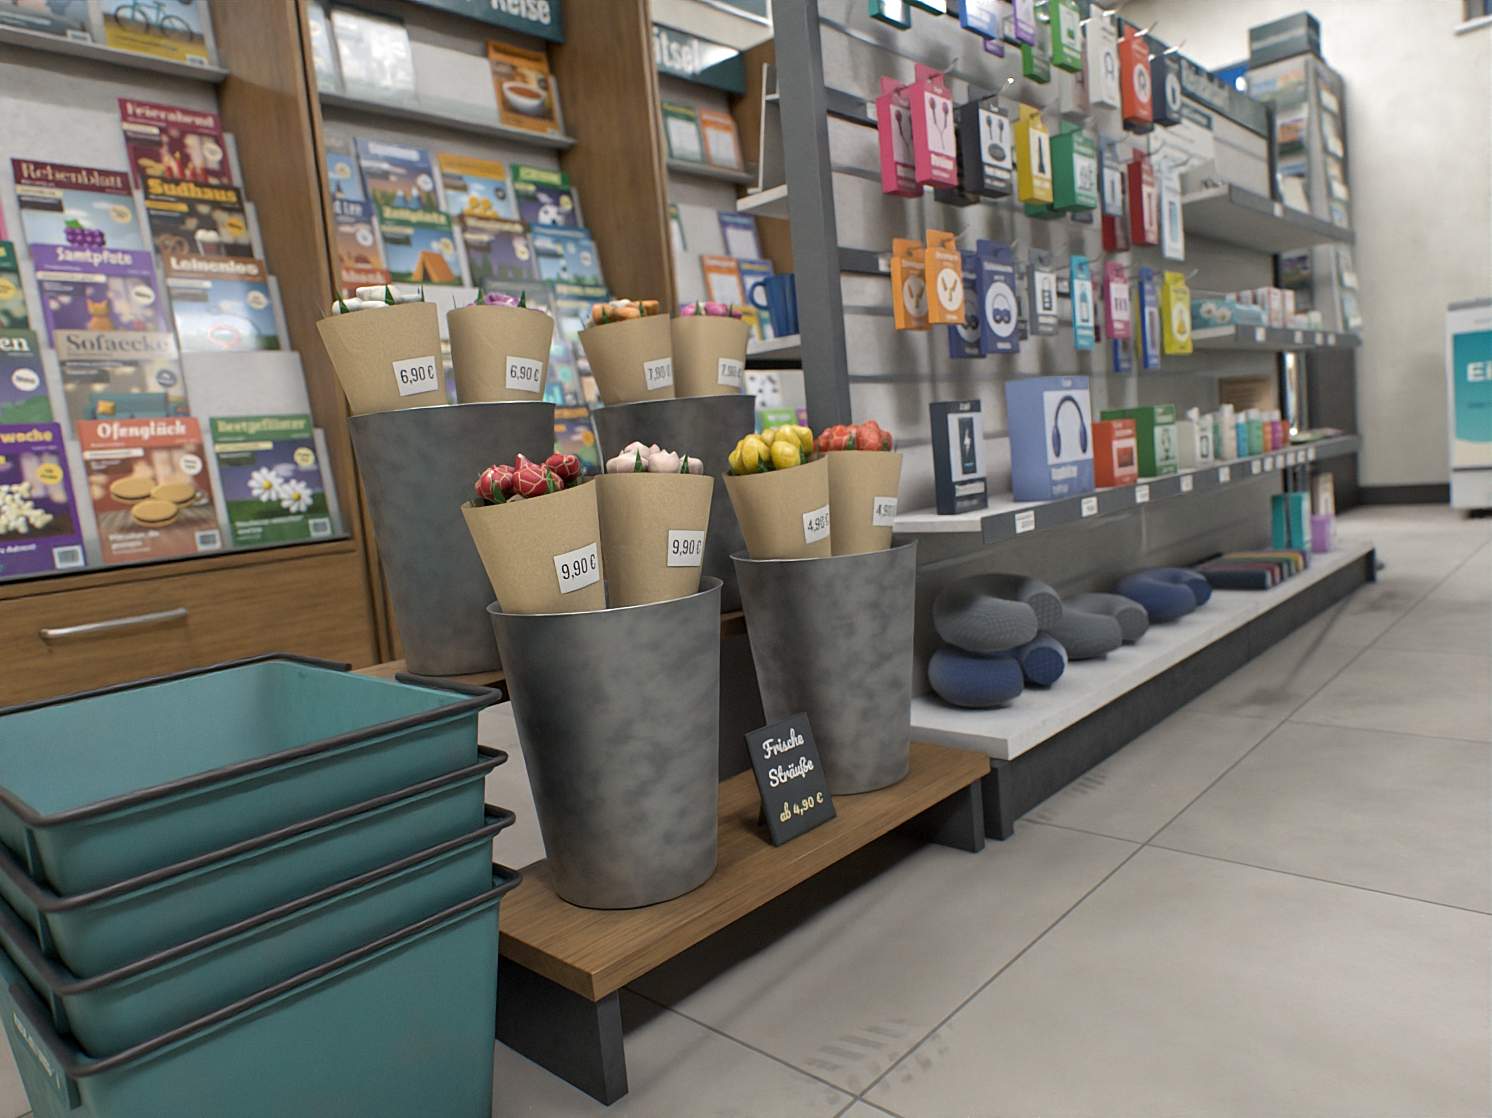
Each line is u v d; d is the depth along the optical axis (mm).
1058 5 1630
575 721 889
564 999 861
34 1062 770
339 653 2155
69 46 2119
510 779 1758
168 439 2001
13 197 1991
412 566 1054
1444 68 4371
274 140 2218
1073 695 1486
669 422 1265
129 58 2201
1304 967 948
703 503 998
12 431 1818
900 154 1388
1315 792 1367
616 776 896
